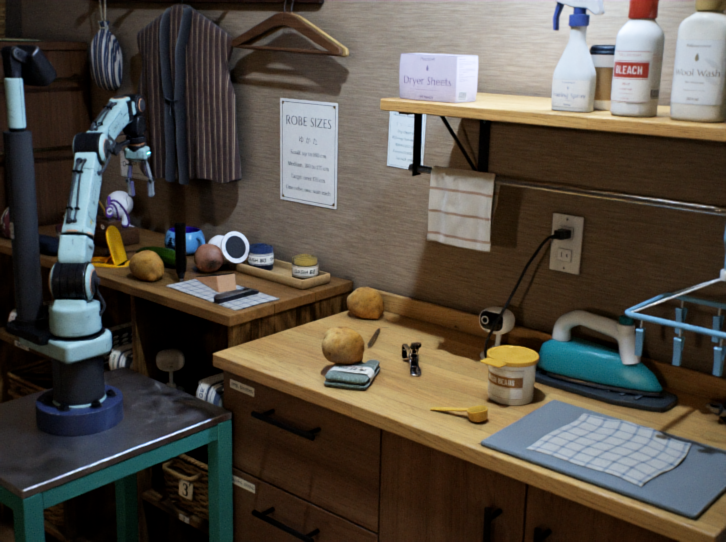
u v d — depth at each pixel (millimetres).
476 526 1639
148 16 2755
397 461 1736
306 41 2366
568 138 1937
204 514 2333
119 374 2211
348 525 1852
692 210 1540
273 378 1892
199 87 2524
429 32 2117
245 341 2144
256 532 2047
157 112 2662
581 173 1931
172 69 2586
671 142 1798
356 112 2298
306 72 2384
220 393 2230
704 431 1669
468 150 2102
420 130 1887
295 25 2285
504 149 2041
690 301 1654
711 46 1462
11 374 2836
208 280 2301
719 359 1470
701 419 1719
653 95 1556
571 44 1625
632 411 1747
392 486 1755
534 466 1523
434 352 2035
